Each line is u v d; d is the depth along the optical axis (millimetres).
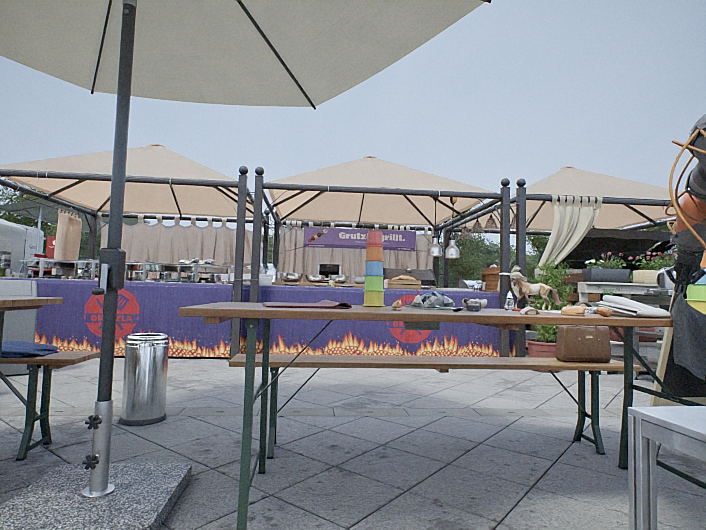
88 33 2569
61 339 5039
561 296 5038
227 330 5232
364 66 2576
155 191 7477
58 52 2625
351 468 2122
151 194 7531
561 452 2421
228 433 2577
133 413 2678
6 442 2331
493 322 1506
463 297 5653
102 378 1674
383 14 2194
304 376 4340
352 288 5517
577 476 2102
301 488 1891
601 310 1607
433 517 1679
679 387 2641
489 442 2551
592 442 2505
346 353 5455
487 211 6502
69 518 1470
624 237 6940
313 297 5459
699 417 983
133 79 2908
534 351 5030
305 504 1751
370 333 5505
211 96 3032
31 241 13715
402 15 2167
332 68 2688
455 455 2330
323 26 2387
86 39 2603
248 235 8163
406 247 8407
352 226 8342
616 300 1751
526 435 2699
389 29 2268
